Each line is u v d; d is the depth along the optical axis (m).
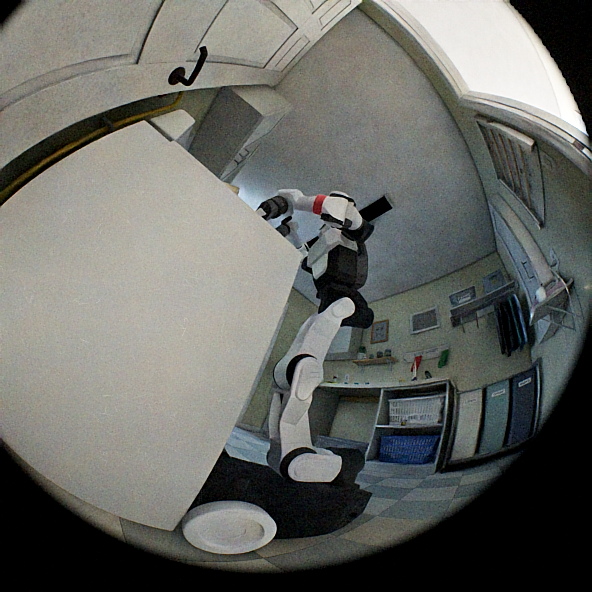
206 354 0.336
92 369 0.200
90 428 0.136
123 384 0.221
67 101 0.197
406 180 1.622
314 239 2.510
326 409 1.883
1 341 0.091
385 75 1.115
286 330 2.959
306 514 0.142
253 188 2.412
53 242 0.237
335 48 1.122
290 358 0.619
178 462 0.183
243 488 0.205
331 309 0.752
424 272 2.177
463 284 1.709
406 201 1.752
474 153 1.033
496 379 0.649
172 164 0.485
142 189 0.403
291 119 1.706
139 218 0.374
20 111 0.107
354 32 0.960
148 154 0.449
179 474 0.166
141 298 0.313
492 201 0.931
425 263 2.089
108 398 0.191
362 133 1.538
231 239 0.497
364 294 2.904
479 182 1.212
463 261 1.792
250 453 0.932
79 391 0.164
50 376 0.140
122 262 0.317
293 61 0.989
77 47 0.125
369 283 2.708
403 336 2.048
